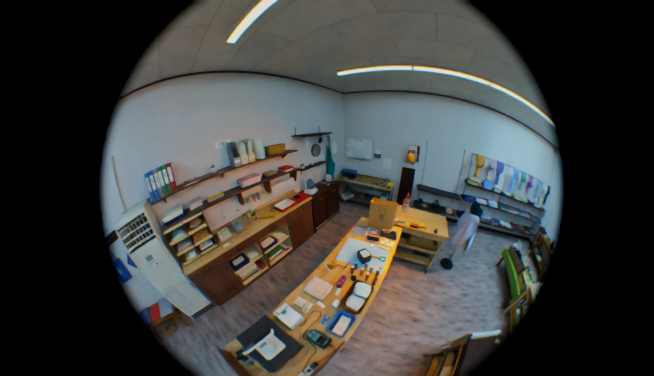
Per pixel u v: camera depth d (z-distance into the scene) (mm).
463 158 2333
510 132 1205
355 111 3511
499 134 1478
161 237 694
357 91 3229
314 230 3003
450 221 2942
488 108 1458
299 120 2522
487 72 515
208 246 1250
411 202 3456
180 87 680
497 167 1608
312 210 2797
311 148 2989
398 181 3552
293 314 703
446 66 945
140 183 522
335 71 1892
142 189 555
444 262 1870
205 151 1288
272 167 2286
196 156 1194
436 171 2870
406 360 593
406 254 2067
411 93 2534
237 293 1501
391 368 546
